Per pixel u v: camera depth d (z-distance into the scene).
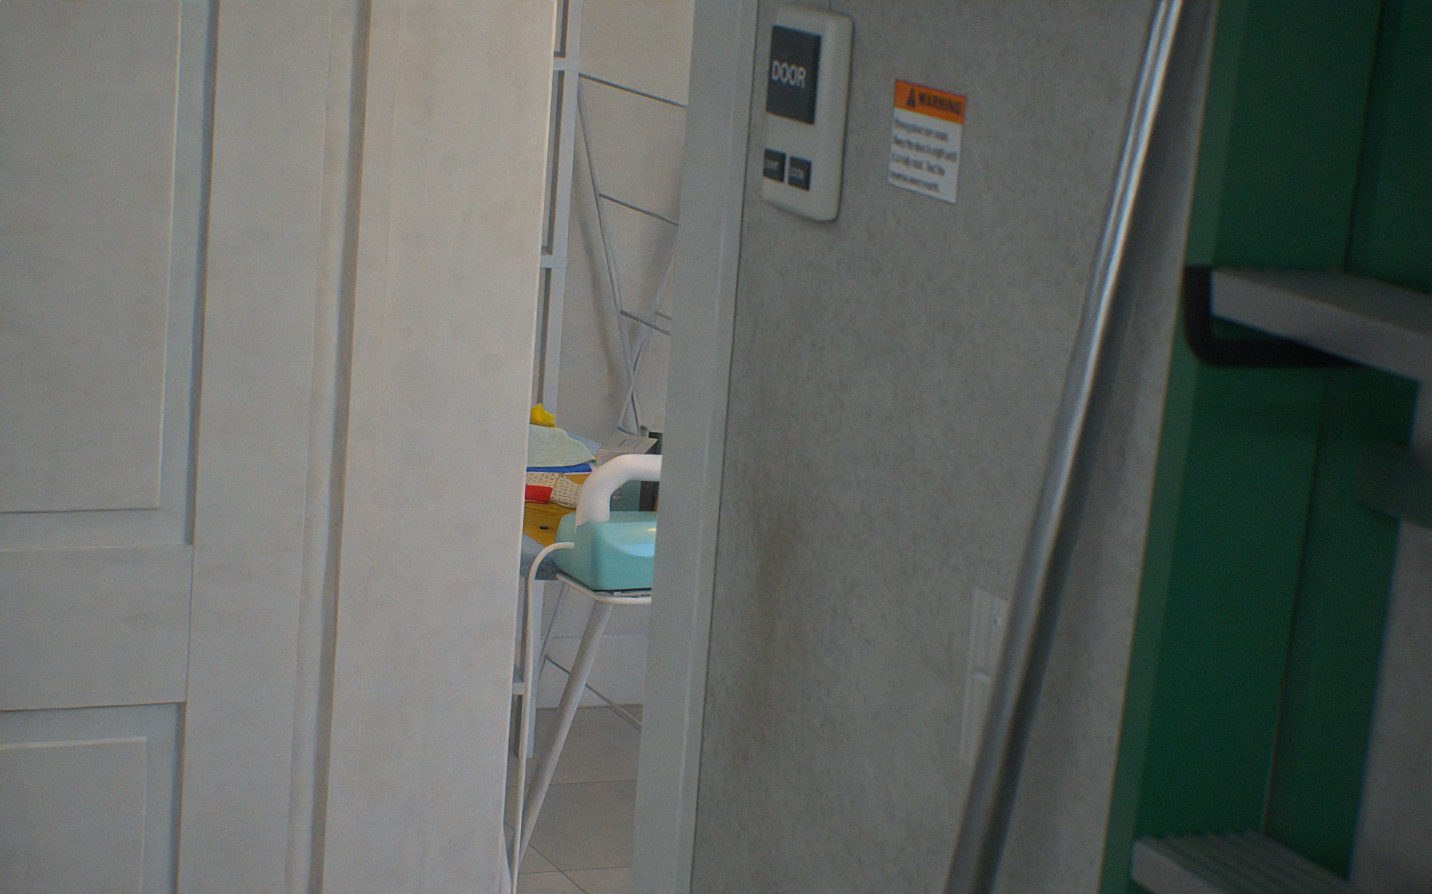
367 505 3.567
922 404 2.281
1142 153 1.917
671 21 6.399
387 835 3.663
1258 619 1.751
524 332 3.608
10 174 3.302
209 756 3.509
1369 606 1.766
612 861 5.689
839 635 2.397
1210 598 1.736
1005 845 2.184
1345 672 1.771
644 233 6.465
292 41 3.393
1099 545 2.075
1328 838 1.794
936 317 2.262
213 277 3.407
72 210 3.335
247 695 3.513
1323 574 1.752
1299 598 1.772
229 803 3.528
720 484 2.573
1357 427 1.735
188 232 3.394
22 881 3.452
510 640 3.674
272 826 3.554
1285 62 1.672
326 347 3.526
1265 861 1.734
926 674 2.280
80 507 3.399
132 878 3.502
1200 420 1.706
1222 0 1.675
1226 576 1.737
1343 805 1.792
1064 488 1.941
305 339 3.461
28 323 3.339
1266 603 1.751
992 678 1.970
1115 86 2.052
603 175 6.408
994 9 2.187
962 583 2.233
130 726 3.473
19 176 3.306
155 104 3.349
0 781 3.421
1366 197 1.714
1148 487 2.023
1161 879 1.731
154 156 3.359
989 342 2.197
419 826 3.676
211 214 3.393
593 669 6.591
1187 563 1.725
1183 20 1.908
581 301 6.442
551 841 5.769
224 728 3.509
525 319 3.606
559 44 6.322
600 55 6.358
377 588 3.602
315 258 3.448
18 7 3.273
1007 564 2.178
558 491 4.178
